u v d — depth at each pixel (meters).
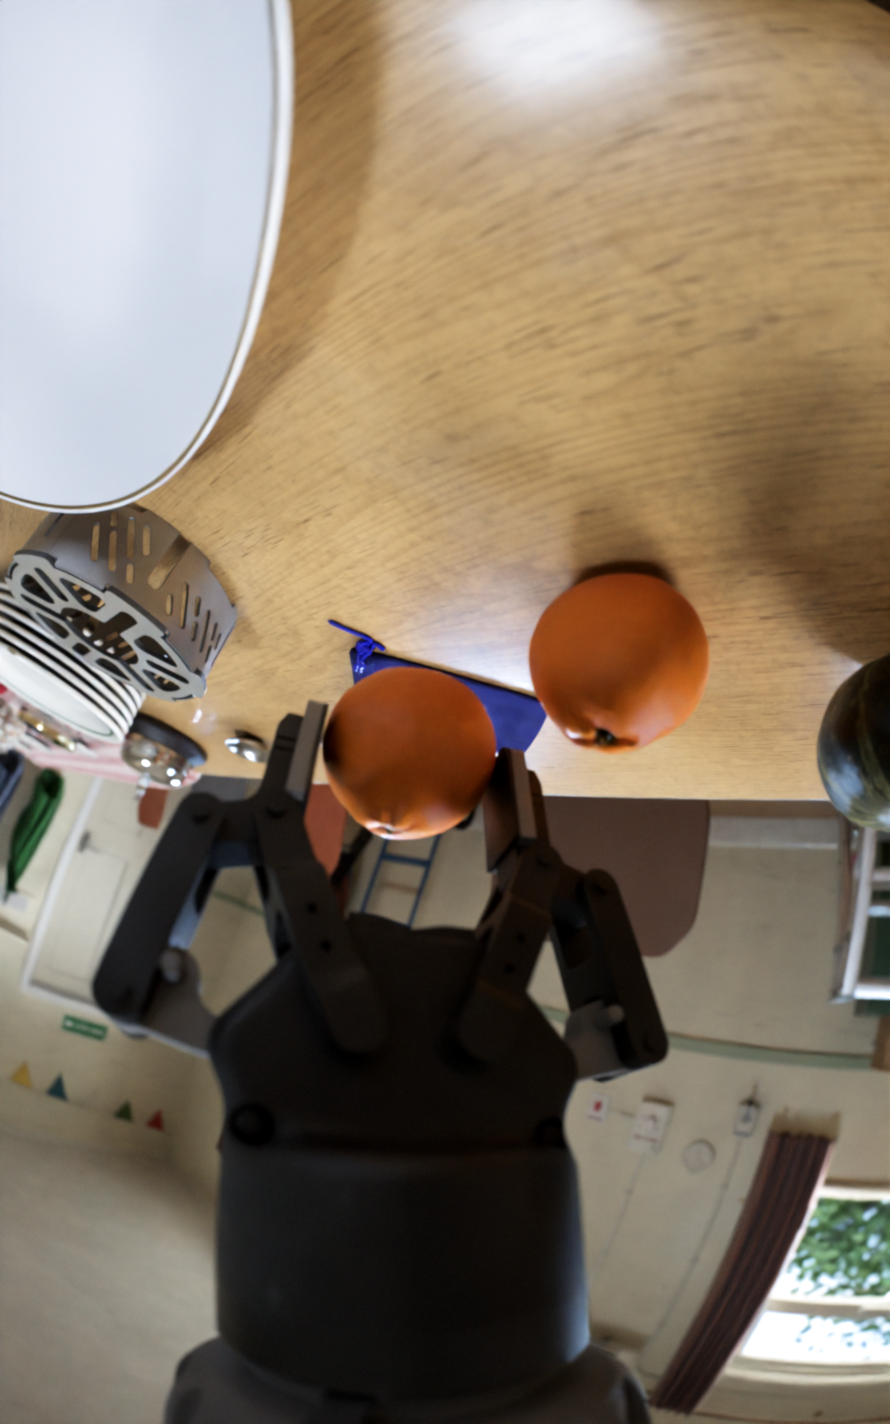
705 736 0.235
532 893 0.138
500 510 0.155
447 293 0.095
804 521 0.120
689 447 0.115
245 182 0.057
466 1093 0.096
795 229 0.056
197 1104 2.909
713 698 0.207
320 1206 0.057
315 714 0.155
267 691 0.341
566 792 0.347
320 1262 0.050
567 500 0.144
